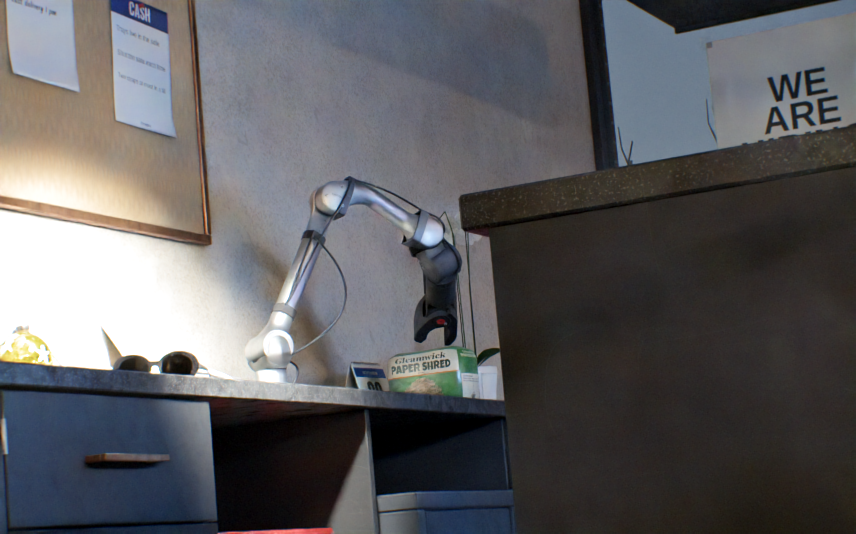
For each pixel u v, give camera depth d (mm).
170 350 4147
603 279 1803
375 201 4182
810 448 1702
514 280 1844
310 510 3905
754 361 1732
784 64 6312
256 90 4620
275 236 4602
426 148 5395
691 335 1760
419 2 5490
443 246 4230
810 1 7875
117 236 4034
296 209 4708
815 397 1704
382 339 5005
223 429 4014
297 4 4859
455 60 5650
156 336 4029
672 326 1769
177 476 3226
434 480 4496
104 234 3995
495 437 4437
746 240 1745
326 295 4778
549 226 1833
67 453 2975
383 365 4989
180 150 4266
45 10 3896
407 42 5384
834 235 1710
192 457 3273
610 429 1787
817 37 6271
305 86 4835
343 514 3870
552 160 6198
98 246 3971
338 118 4964
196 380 3304
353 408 3826
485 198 1861
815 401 1704
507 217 1849
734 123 6370
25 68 3805
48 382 2948
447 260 4216
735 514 1727
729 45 6403
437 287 4260
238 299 4417
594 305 1805
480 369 4897
